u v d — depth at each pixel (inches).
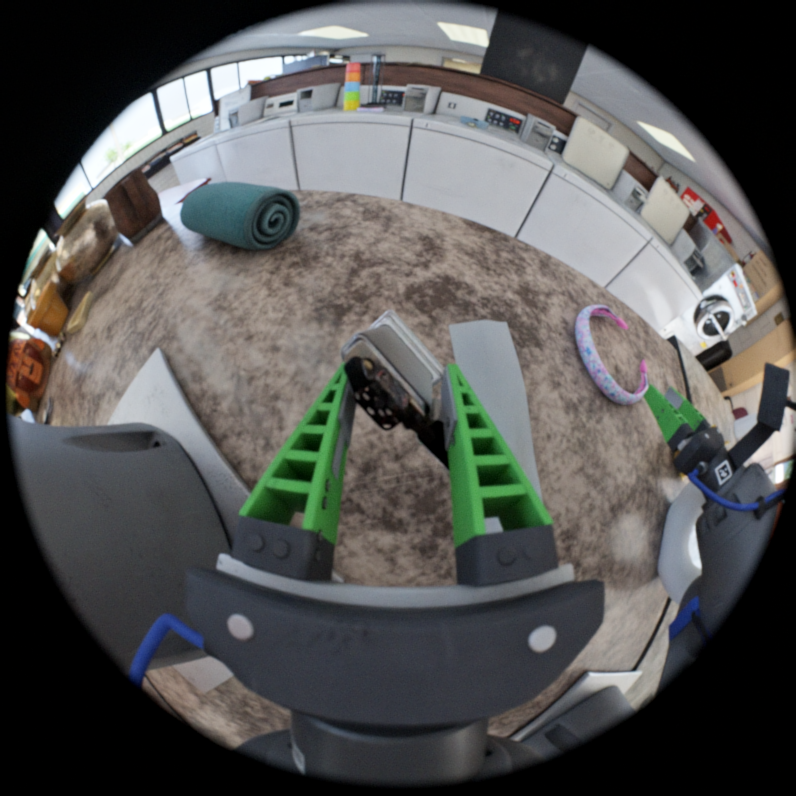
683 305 31.83
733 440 10.80
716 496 2.13
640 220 27.29
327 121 26.39
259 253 9.44
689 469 4.02
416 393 3.47
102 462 2.49
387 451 7.20
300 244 9.79
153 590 2.03
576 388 8.76
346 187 42.91
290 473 2.62
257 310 8.34
